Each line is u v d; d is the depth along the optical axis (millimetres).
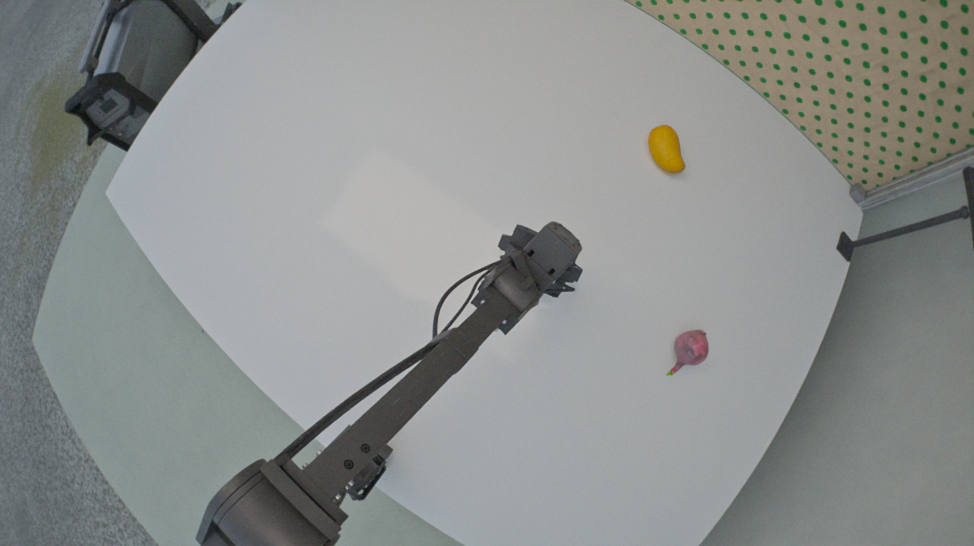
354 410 757
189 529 1405
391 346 771
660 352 767
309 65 844
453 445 749
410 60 840
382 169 810
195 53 1334
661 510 729
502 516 732
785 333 768
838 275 782
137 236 801
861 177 755
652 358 766
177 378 1496
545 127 819
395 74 836
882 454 553
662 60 841
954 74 312
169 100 846
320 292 783
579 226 795
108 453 1438
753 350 765
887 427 581
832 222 797
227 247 794
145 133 836
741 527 854
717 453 741
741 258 787
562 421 754
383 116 824
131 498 1411
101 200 1605
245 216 802
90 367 1494
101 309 1532
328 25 859
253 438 1471
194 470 1446
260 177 812
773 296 778
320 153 816
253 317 777
